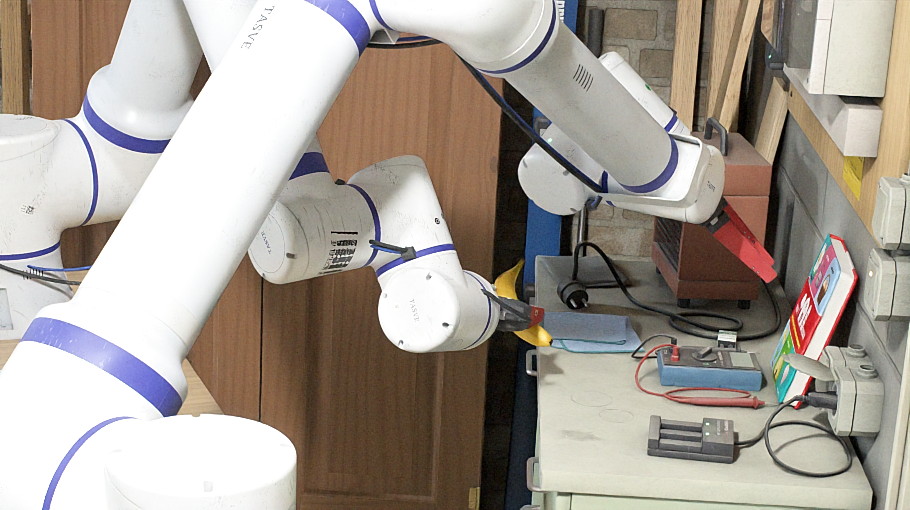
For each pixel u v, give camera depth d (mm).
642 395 2396
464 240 3017
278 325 3076
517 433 3455
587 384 2425
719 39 3401
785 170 2987
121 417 1539
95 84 2530
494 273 3620
